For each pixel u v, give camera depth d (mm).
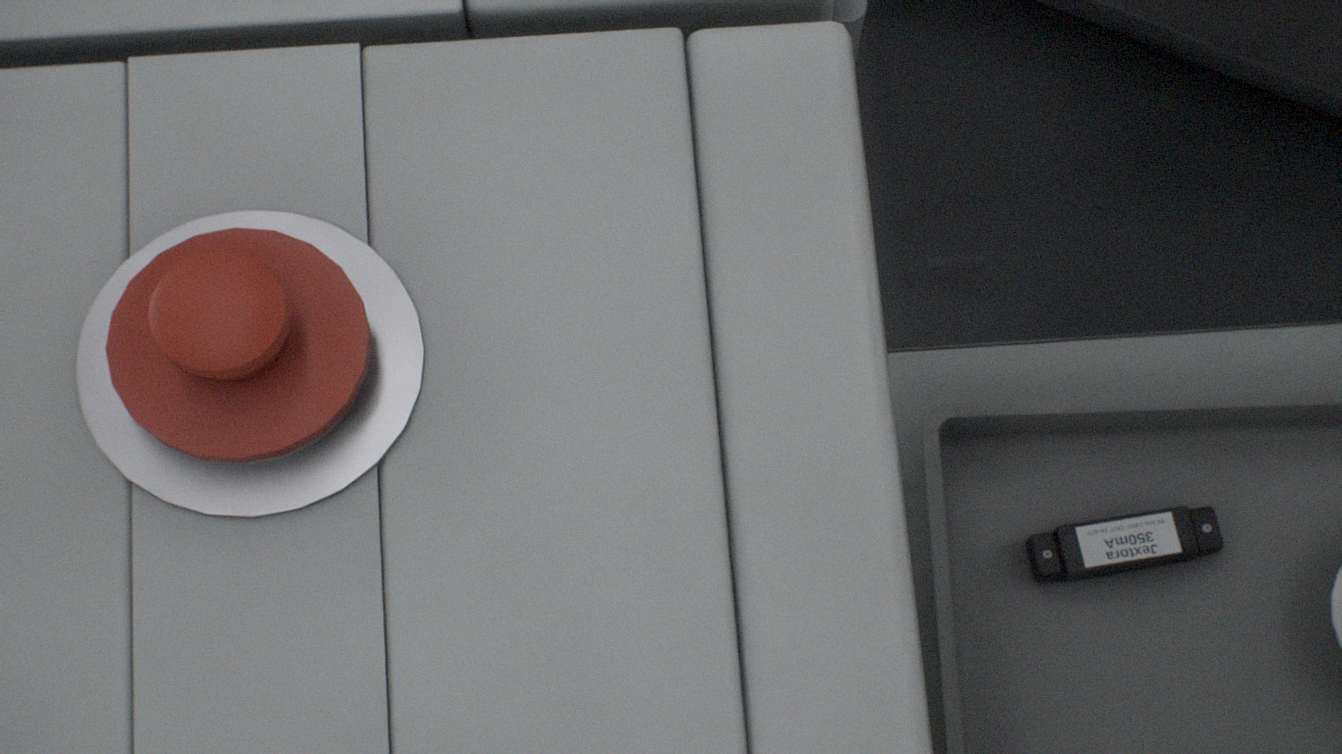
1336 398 1334
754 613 630
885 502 640
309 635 628
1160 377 1379
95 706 622
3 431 646
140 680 625
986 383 1378
